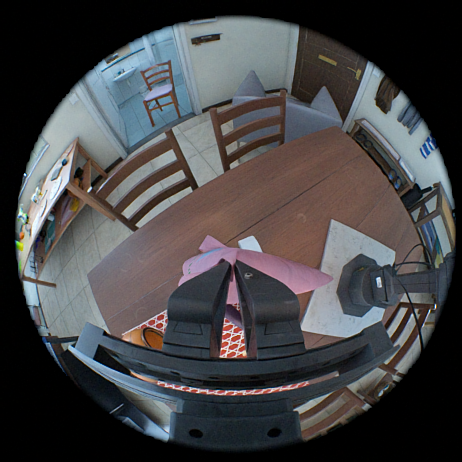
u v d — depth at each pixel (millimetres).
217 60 1075
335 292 458
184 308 67
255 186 583
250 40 863
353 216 541
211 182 595
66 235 1412
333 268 480
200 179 1470
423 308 331
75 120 704
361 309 424
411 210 1160
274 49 1062
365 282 382
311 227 537
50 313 1087
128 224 716
